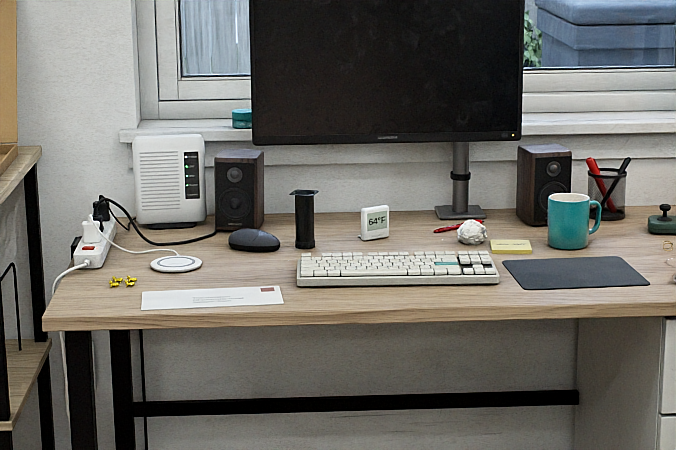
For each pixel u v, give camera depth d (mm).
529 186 2809
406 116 2714
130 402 2979
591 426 2924
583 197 2676
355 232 2794
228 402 3000
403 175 2973
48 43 2865
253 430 3101
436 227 2828
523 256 2604
